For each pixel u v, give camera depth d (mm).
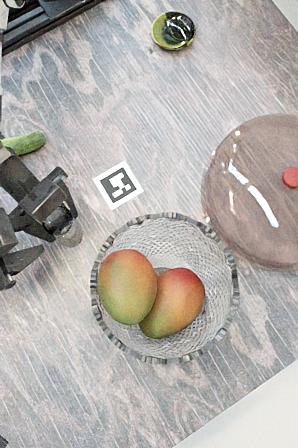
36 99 1001
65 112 993
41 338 881
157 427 842
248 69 1015
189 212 939
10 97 1002
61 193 761
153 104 996
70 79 1012
